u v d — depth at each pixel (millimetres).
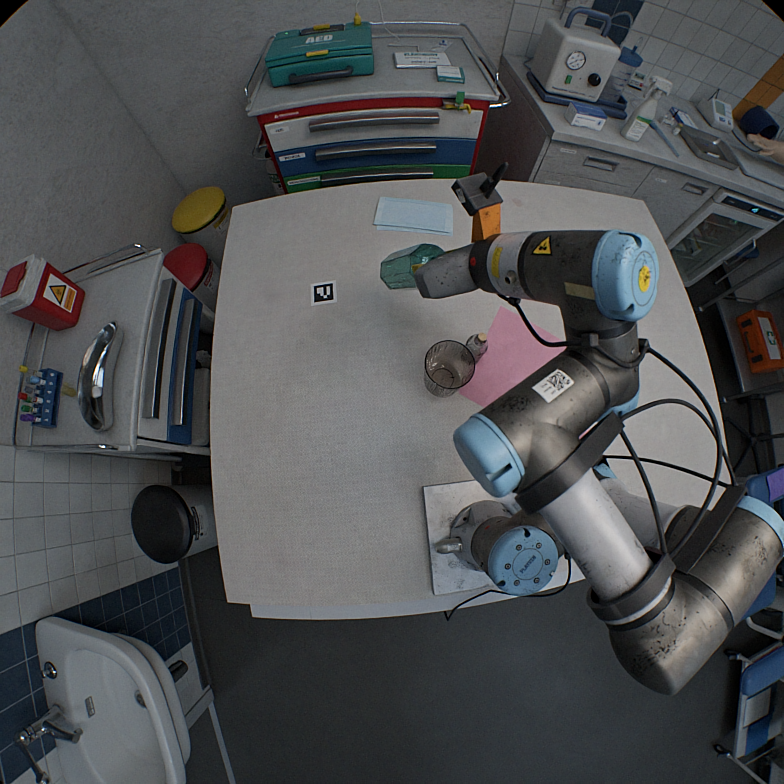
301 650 1227
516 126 905
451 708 1157
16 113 416
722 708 1039
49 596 548
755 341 1182
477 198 258
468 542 483
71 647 472
